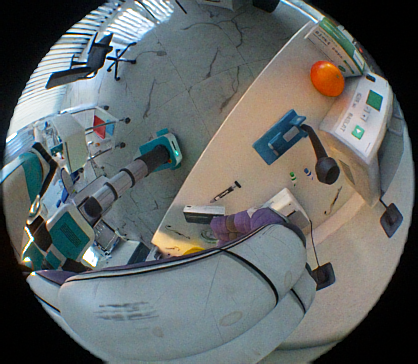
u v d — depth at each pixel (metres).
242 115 0.201
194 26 0.439
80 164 0.696
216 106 0.923
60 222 0.192
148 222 2.187
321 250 0.244
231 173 0.272
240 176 0.272
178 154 1.097
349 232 0.171
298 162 0.220
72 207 0.268
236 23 0.367
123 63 0.693
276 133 0.191
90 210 0.365
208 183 0.300
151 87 0.887
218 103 0.905
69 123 0.463
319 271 0.183
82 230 0.288
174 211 0.388
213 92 0.857
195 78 0.803
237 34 0.461
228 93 0.838
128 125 1.161
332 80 0.065
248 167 0.256
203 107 0.948
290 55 0.100
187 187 0.321
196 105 0.948
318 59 0.074
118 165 1.544
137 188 1.703
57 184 2.072
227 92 0.835
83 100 0.972
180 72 0.780
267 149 0.212
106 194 0.468
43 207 0.617
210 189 0.309
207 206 0.339
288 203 0.219
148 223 2.211
